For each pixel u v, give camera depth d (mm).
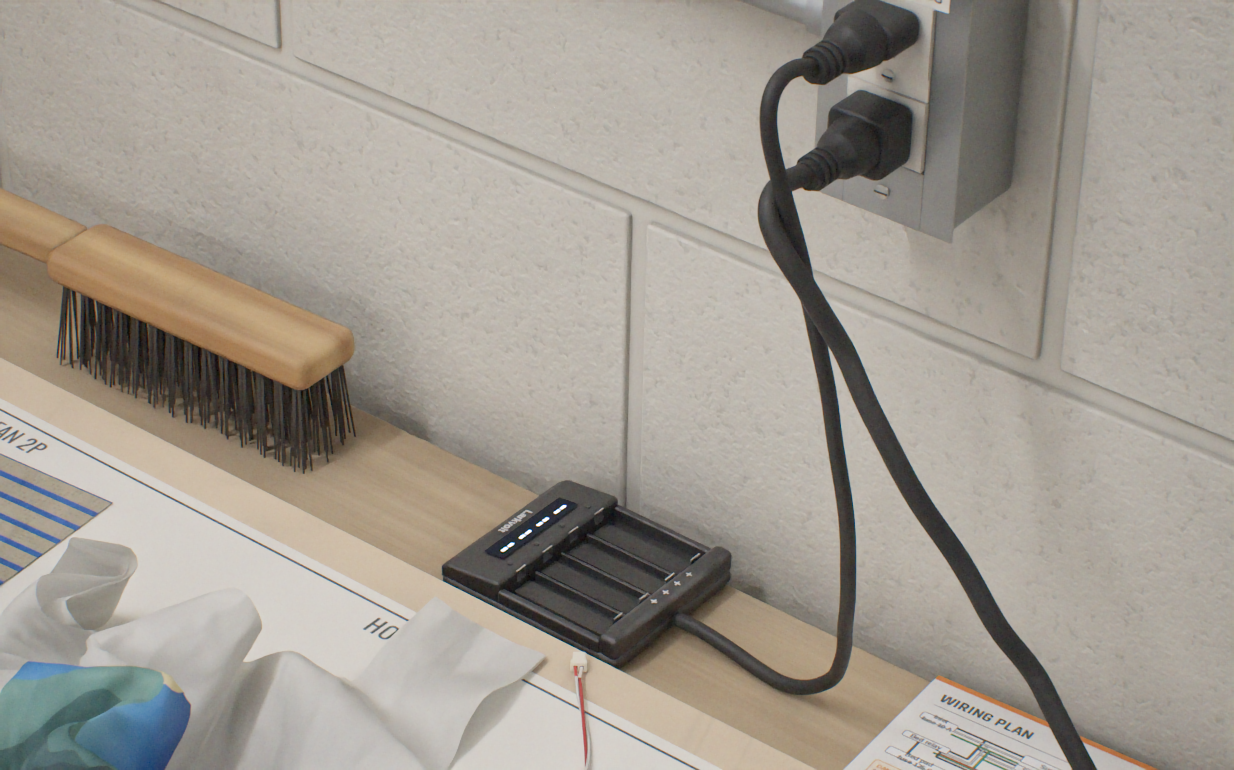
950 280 1304
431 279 1502
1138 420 1279
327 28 1472
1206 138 1197
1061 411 1296
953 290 1305
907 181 1233
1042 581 1342
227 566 1413
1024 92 1240
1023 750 1347
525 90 1409
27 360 1578
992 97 1222
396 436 1530
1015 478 1327
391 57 1454
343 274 1540
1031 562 1341
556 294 1453
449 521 1474
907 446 1357
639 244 1411
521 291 1467
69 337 1568
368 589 1402
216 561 1416
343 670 1355
